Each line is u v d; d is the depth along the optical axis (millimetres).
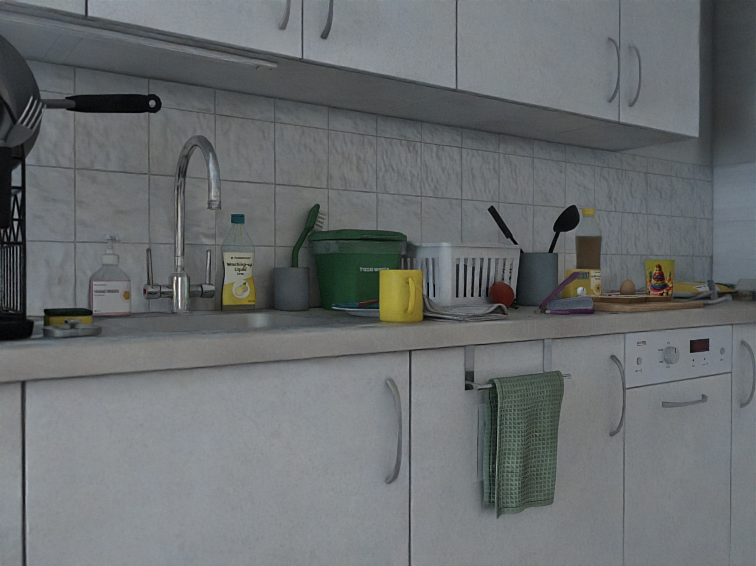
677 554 1682
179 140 1551
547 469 1316
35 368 851
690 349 1700
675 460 1671
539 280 1835
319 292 1762
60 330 974
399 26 1509
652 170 2564
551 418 1317
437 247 1651
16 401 857
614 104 1938
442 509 1253
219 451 1009
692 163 2728
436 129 1974
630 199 2492
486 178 2087
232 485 1021
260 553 1049
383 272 1274
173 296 1447
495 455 1288
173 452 970
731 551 1824
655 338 1618
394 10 1501
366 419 1156
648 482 1610
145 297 1424
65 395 889
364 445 1154
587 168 2353
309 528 1097
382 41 1484
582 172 2339
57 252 1411
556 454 1327
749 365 1864
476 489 1300
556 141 2245
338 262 1594
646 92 2021
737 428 1833
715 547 1779
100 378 913
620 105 1953
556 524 1430
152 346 932
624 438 1559
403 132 1907
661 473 1639
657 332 1622
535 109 1799
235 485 1024
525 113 1845
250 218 1652
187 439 982
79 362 879
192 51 1292
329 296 1638
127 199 1488
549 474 1317
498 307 1367
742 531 1855
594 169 2375
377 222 1862
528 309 1700
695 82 2165
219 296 1610
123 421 931
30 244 1382
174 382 970
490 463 1283
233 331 1051
